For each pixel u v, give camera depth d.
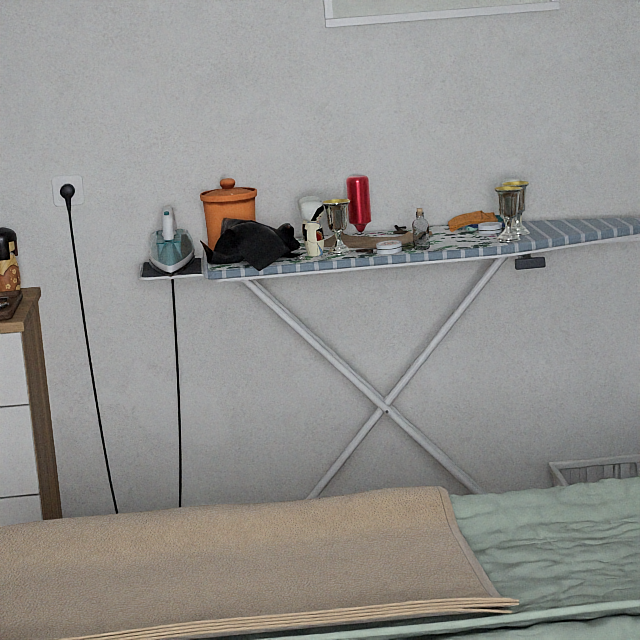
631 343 4.490
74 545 2.789
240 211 4.144
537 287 4.437
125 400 4.413
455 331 4.444
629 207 4.411
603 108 4.349
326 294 4.395
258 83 4.264
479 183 4.365
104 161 4.275
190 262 4.113
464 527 2.825
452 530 2.776
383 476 4.514
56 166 4.268
